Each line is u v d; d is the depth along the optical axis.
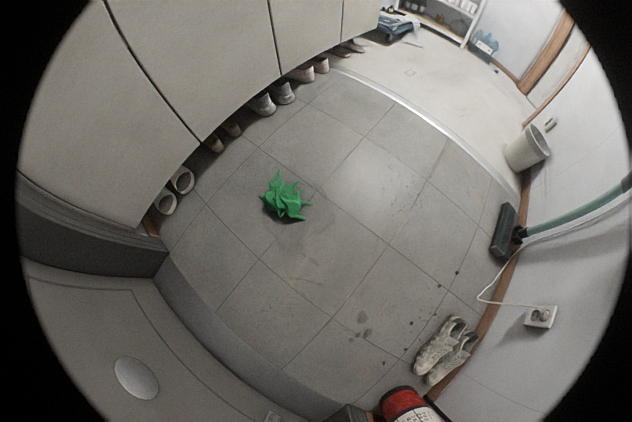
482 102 0.871
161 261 0.558
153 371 0.209
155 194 0.484
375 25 0.807
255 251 0.600
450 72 0.947
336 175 0.683
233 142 0.730
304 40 0.578
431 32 1.201
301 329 0.525
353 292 0.564
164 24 0.183
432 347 0.453
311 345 0.508
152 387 0.157
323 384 0.457
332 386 0.454
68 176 0.149
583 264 0.145
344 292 0.564
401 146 0.727
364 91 0.824
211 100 0.475
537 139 0.559
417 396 0.361
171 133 0.423
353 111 0.779
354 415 0.357
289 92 0.746
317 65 0.818
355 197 0.659
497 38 0.865
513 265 0.512
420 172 0.692
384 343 0.507
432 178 0.686
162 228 0.614
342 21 0.622
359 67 0.892
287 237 0.616
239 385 0.404
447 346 0.416
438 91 0.859
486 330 0.436
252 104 0.747
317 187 0.669
